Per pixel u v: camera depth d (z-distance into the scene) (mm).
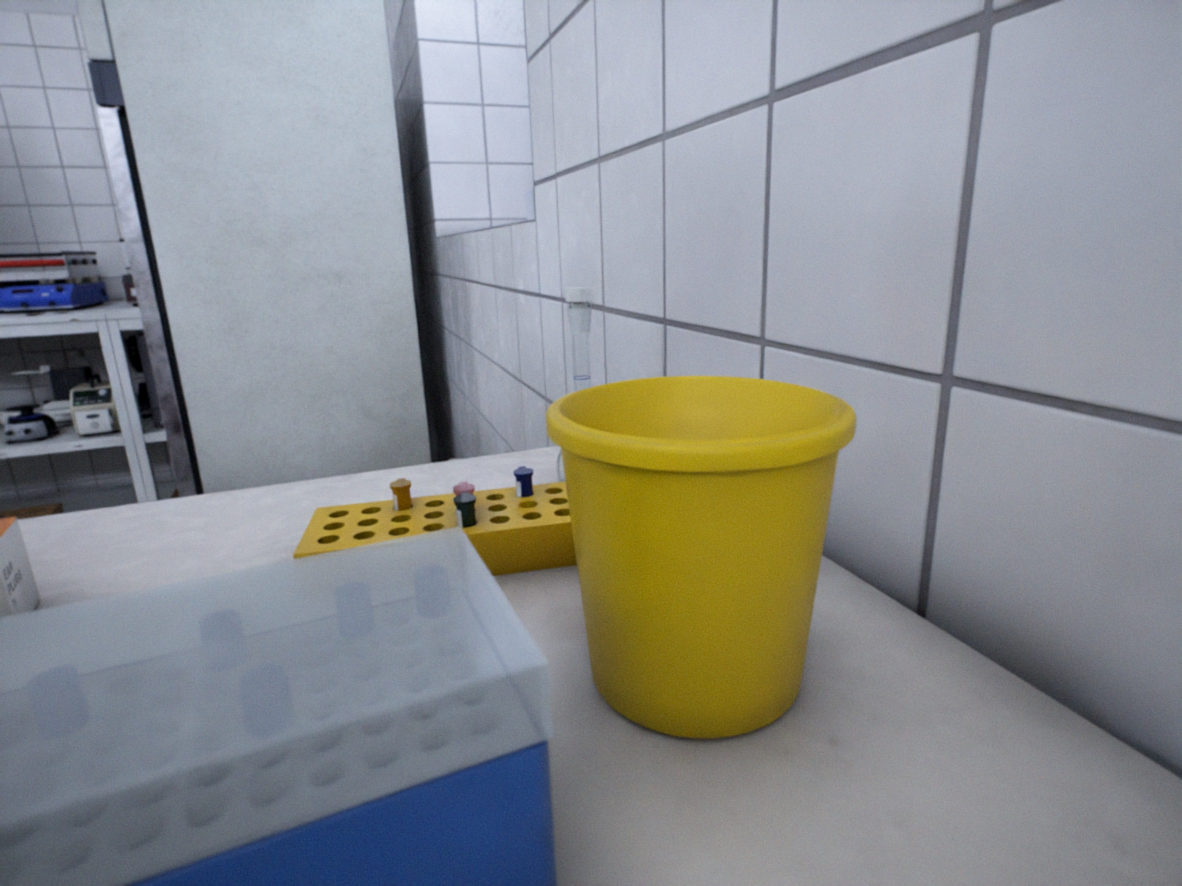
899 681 281
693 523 217
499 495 432
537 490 435
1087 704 267
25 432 2292
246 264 1699
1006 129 269
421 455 1977
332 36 1647
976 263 289
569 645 313
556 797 227
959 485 312
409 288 1853
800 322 406
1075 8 239
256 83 1615
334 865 142
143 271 1626
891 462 350
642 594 233
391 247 1811
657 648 239
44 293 2357
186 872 129
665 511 218
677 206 535
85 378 2580
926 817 215
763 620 234
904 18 308
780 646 243
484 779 153
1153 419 233
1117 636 252
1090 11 234
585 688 283
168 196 1607
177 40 1542
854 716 261
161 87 1552
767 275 432
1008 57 264
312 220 1728
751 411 302
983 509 301
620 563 234
